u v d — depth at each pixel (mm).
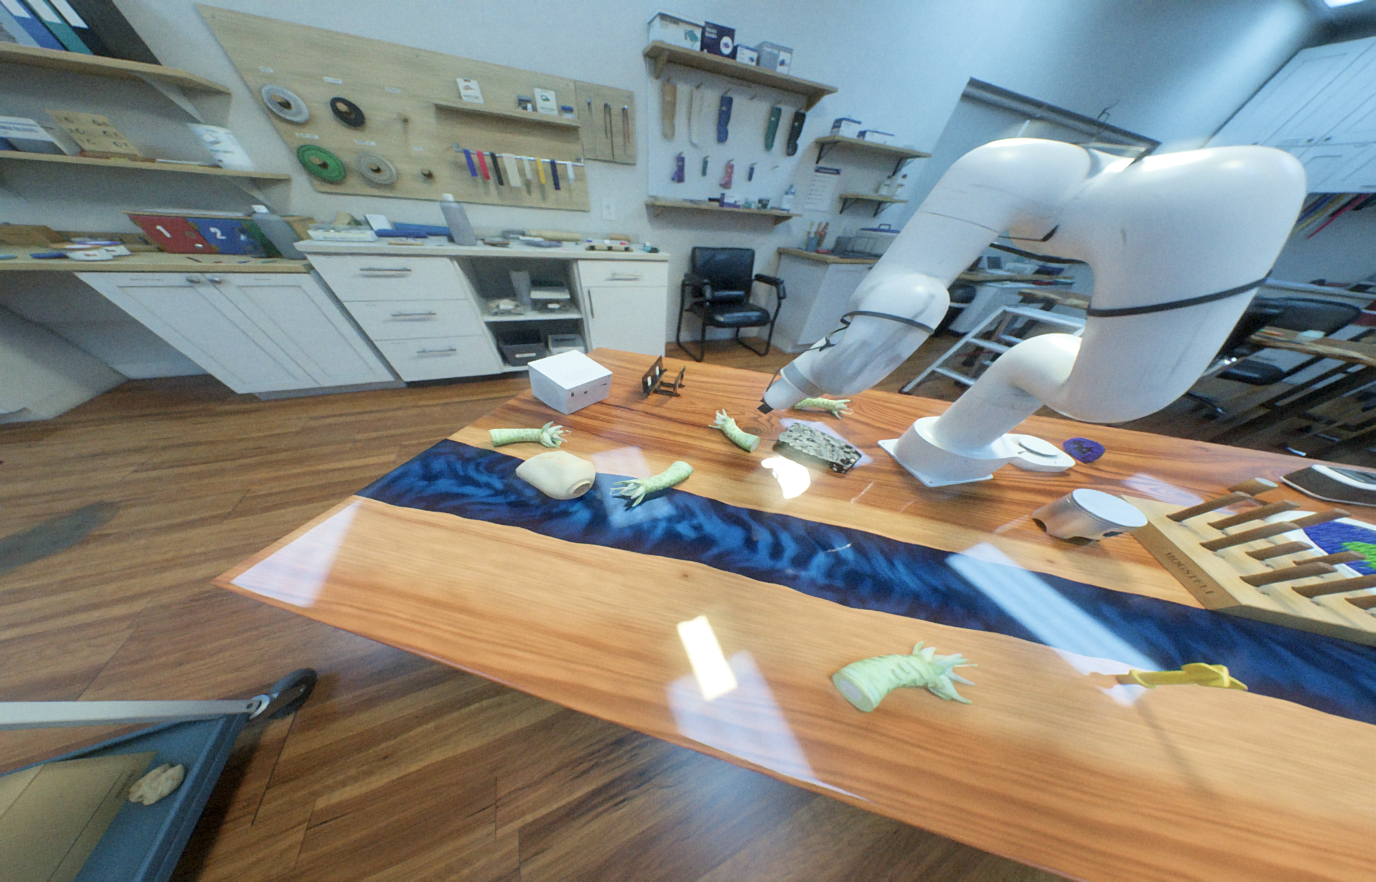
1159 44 2281
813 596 341
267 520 1090
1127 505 401
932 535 419
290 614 862
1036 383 355
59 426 1398
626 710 254
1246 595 345
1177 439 675
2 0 876
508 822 602
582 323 1955
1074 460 584
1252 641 333
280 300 1352
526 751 681
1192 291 216
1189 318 228
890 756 242
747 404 671
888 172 2312
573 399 565
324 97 1280
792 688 273
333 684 749
